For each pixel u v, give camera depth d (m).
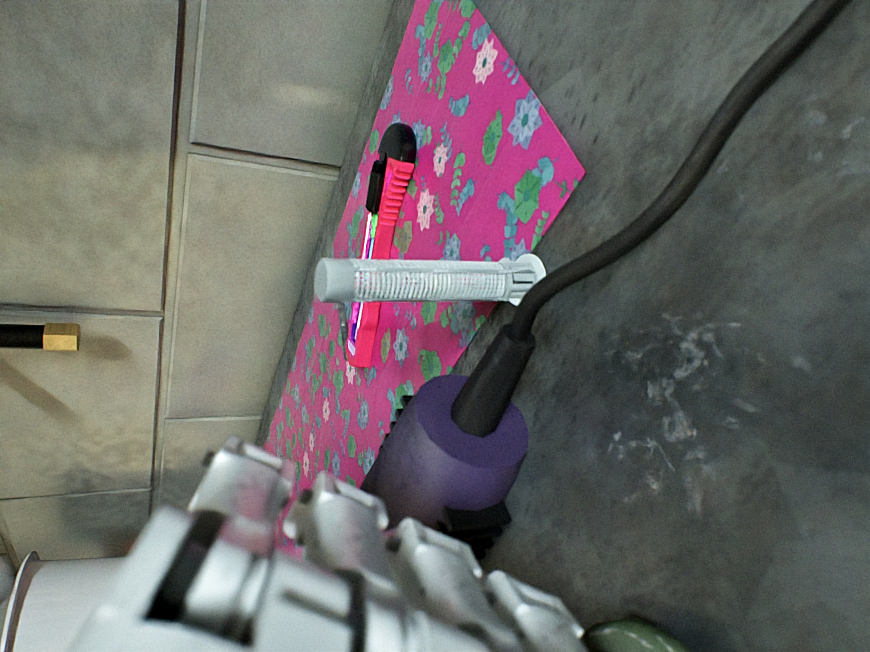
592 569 0.189
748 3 0.146
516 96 0.238
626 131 0.183
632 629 0.154
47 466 0.728
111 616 0.052
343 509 0.102
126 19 0.355
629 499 0.176
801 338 0.131
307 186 0.489
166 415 0.711
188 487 0.869
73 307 0.534
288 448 0.593
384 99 0.379
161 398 0.680
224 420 0.746
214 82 0.400
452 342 0.280
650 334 0.171
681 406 0.160
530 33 0.233
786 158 0.136
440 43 0.305
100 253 0.489
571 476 0.200
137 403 0.671
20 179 0.419
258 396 0.724
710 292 0.153
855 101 0.123
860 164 0.121
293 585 0.064
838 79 0.126
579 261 0.164
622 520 0.178
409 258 0.331
